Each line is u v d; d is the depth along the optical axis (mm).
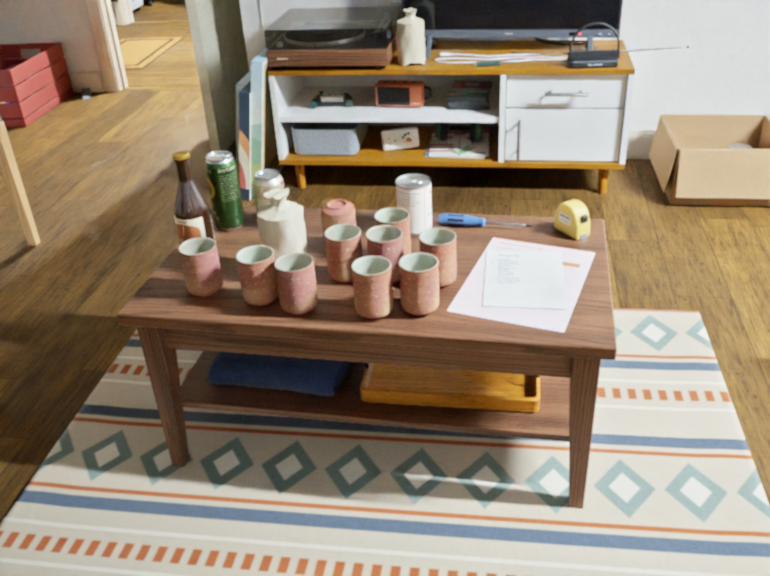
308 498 1573
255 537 1494
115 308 2241
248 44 2994
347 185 2898
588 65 2469
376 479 1609
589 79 2507
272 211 1458
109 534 1517
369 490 1584
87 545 1495
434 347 1353
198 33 2934
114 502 1589
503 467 1619
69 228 2709
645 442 1659
